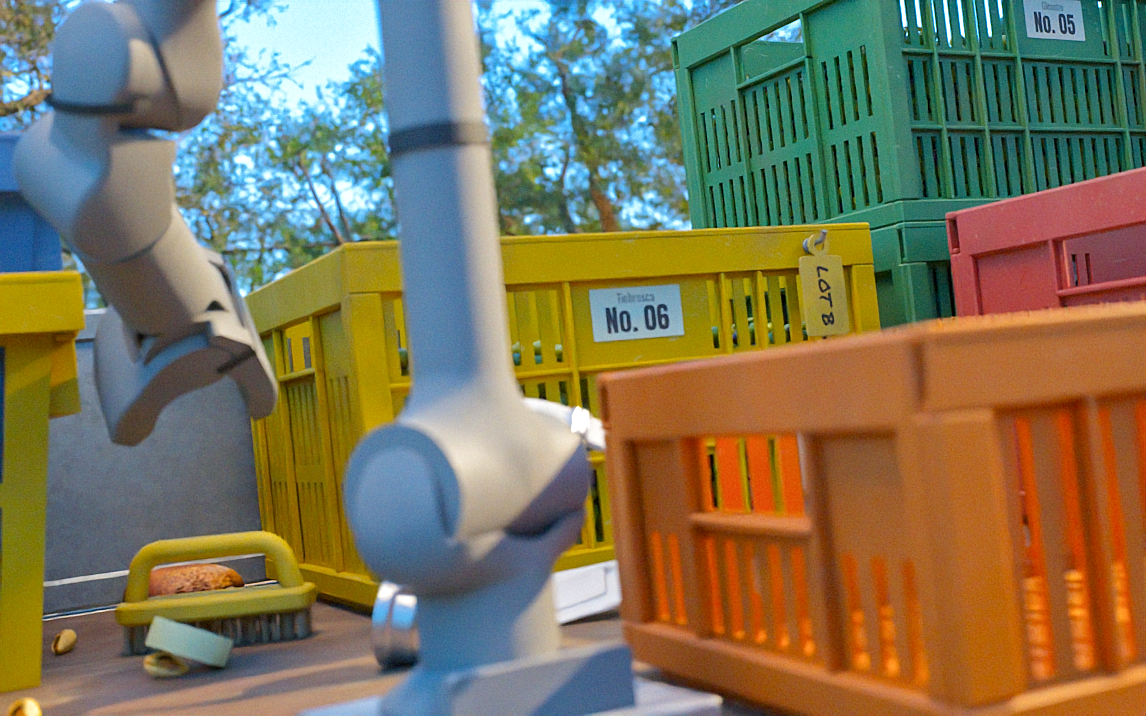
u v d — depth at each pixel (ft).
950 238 4.152
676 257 3.870
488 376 1.975
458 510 1.836
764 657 1.976
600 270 3.756
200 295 2.723
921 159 4.465
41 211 2.431
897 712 1.664
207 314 2.786
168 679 2.909
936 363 1.550
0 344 2.922
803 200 4.819
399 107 1.991
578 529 2.091
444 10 1.985
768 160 4.905
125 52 2.251
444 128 1.968
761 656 1.984
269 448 4.394
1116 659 1.624
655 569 2.358
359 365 3.424
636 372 2.303
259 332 4.272
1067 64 4.751
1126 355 1.654
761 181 4.951
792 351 1.824
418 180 1.977
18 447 2.947
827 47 4.574
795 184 4.782
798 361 1.809
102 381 2.964
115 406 2.888
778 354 1.856
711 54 5.110
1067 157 4.713
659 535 2.331
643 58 38.892
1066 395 1.616
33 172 2.399
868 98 4.474
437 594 1.941
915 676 1.673
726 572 2.114
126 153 2.350
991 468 1.567
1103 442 2.834
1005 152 4.608
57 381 3.010
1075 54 4.775
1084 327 1.635
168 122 2.400
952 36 4.495
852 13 4.451
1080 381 1.625
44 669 3.220
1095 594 1.649
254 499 4.568
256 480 4.576
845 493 1.783
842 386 1.716
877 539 1.723
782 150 4.830
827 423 1.756
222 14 30.931
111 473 4.360
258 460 4.424
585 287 3.763
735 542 2.078
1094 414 1.633
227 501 4.525
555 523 2.073
